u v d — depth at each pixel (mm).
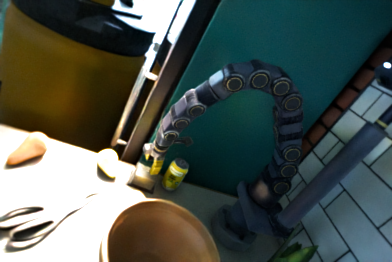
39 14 1319
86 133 1808
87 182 733
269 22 732
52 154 751
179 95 826
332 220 781
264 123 930
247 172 1059
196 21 707
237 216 789
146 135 896
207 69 789
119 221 568
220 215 837
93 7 1384
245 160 1020
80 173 747
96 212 667
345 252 710
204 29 739
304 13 730
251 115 904
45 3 1282
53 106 1578
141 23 1725
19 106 1579
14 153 647
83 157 806
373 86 819
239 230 795
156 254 643
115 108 1866
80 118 1696
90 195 691
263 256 844
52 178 683
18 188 610
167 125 620
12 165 653
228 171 1042
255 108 890
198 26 715
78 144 1831
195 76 797
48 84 1496
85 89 1579
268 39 760
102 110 1765
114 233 550
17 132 751
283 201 1004
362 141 556
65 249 551
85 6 1330
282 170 689
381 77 515
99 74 1561
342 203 771
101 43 1451
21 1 1328
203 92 557
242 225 785
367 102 816
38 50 1398
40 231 555
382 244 630
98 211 673
